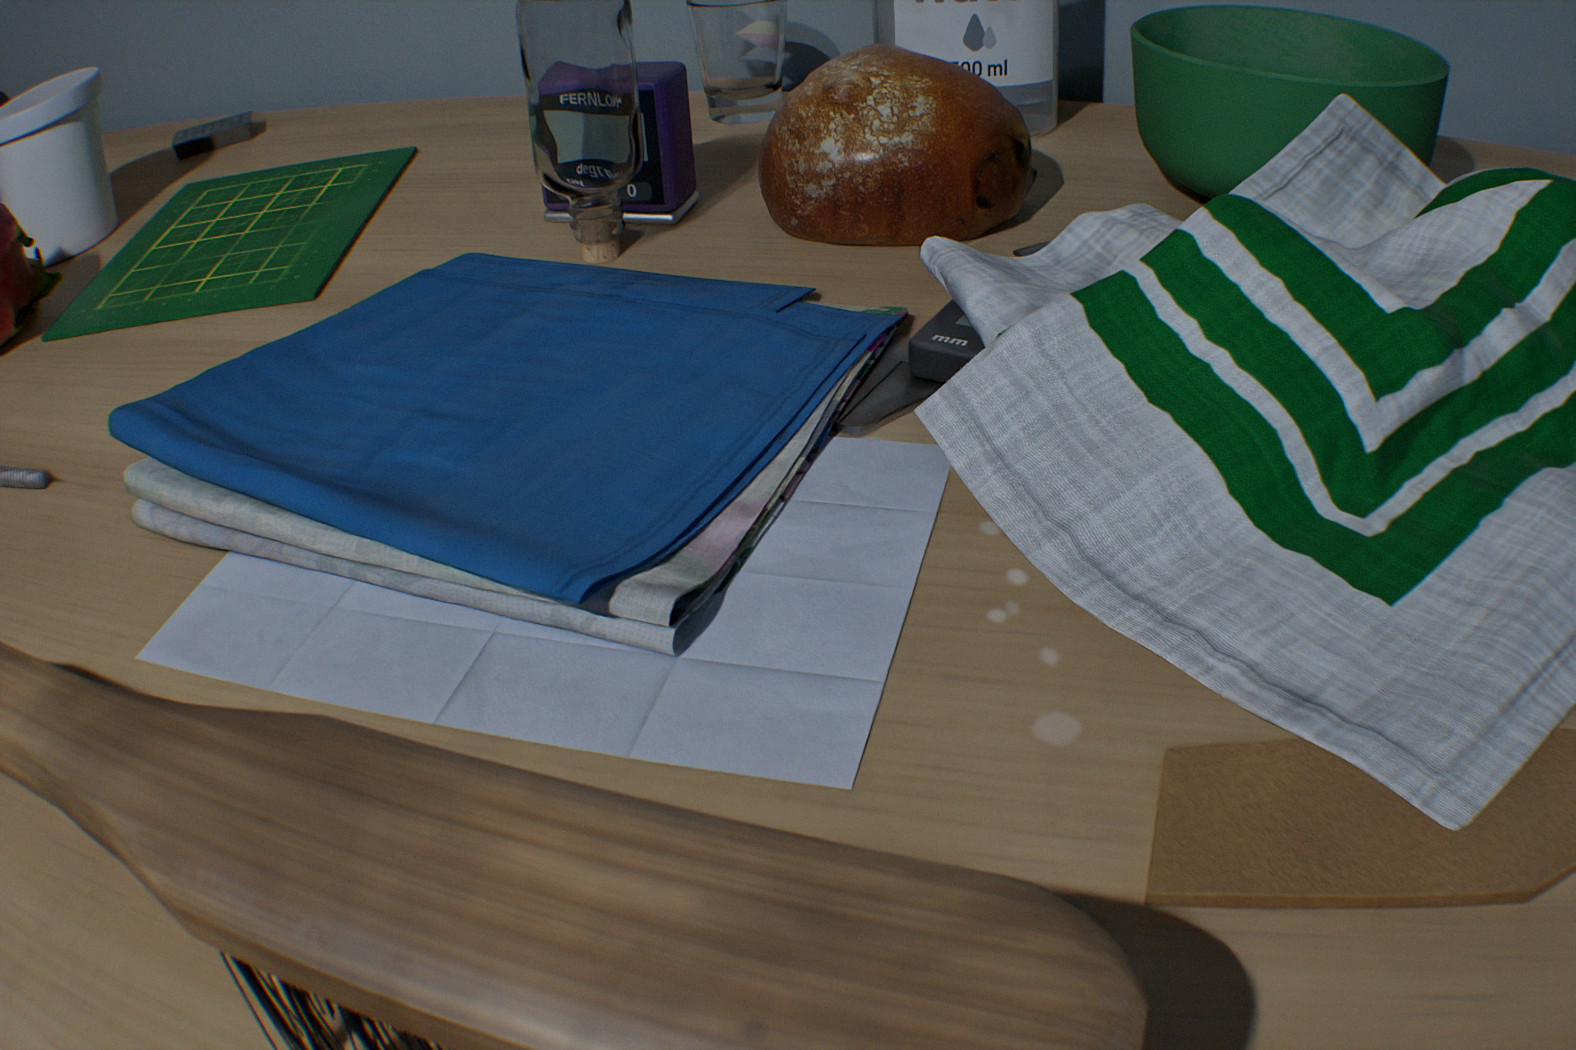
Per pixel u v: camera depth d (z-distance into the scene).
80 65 0.743
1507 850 0.211
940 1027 0.133
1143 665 0.268
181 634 0.281
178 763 0.165
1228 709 0.255
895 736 0.253
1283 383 0.315
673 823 0.161
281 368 0.366
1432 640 0.265
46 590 0.297
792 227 0.466
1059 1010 0.135
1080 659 0.270
